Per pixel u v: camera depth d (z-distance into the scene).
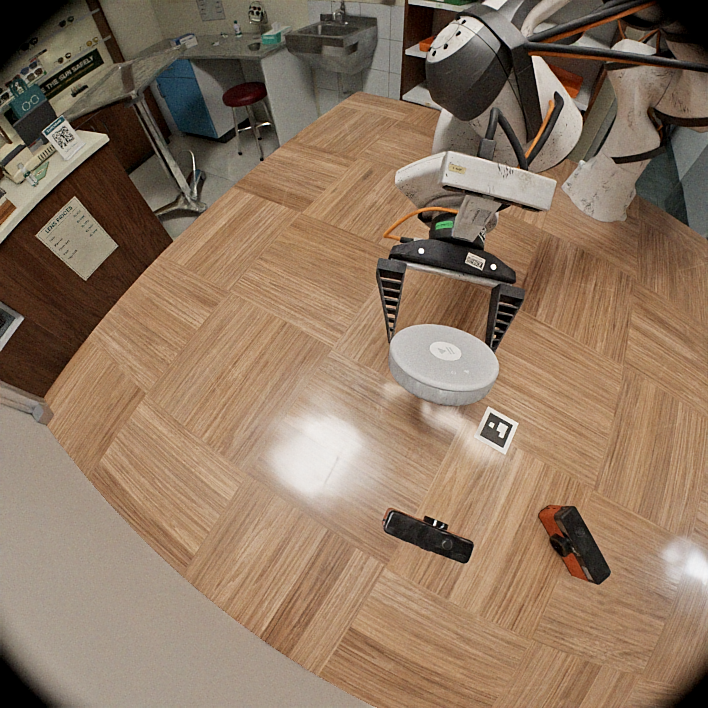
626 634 0.324
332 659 0.342
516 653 0.334
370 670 0.335
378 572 0.388
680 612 0.321
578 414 0.465
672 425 0.448
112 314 0.563
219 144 2.289
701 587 0.331
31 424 0.427
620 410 0.464
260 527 0.413
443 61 0.203
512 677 0.319
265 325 0.541
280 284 0.575
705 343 0.510
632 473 0.422
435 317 0.540
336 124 0.803
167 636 0.255
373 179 0.692
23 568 0.190
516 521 0.408
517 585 0.372
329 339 0.527
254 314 0.551
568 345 0.514
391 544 0.403
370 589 0.380
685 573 0.347
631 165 0.504
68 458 0.441
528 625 0.348
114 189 1.023
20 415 0.418
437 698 0.315
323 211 0.651
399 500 0.426
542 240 0.612
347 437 0.463
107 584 0.265
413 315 0.542
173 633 0.265
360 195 0.669
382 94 1.733
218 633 0.313
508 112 0.224
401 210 0.647
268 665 0.305
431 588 0.378
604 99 1.107
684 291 0.563
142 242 1.268
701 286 0.571
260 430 0.469
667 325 0.528
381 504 0.424
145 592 0.299
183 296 0.572
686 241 0.630
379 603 0.372
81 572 0.251
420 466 0.444
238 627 0.350
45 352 1.050
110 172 0.970
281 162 0.732
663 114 0.397
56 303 1.018
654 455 0.431
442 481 0.434
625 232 0.630
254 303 0.560
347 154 0.737
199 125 2.137
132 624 0.237
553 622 0.347
